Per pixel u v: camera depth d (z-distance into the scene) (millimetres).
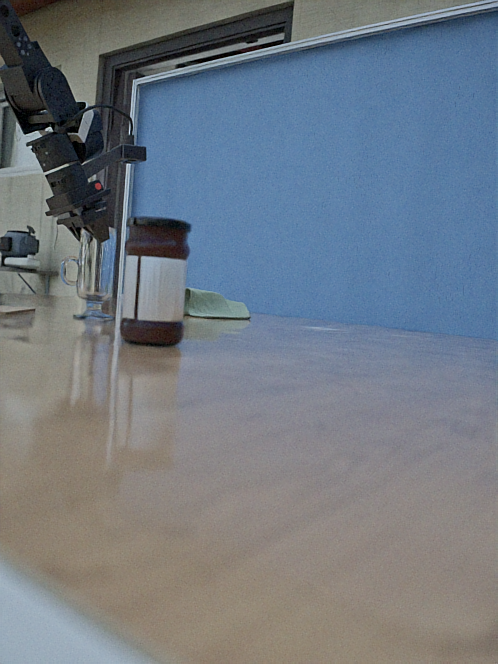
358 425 300
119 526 153
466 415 350
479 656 106
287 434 269
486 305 1283
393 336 1092
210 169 1796
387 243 1443
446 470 229
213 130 1787
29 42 783
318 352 668
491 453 261
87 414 275
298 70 1592
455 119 1331
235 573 132
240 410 314
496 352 894
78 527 150
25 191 3547
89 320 877
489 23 1275
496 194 1270
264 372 468
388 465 230
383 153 1447
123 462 207
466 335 1314
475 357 771
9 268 3096
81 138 873
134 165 1991
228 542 149
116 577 126
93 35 3147
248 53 1661
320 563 141
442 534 164
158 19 2840
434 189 1363
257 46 3568
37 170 3641
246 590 125
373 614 119
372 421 312
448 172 1343
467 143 1312
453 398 411
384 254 1450
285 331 986
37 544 138
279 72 1636
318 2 2292
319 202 1556
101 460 207
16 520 150
